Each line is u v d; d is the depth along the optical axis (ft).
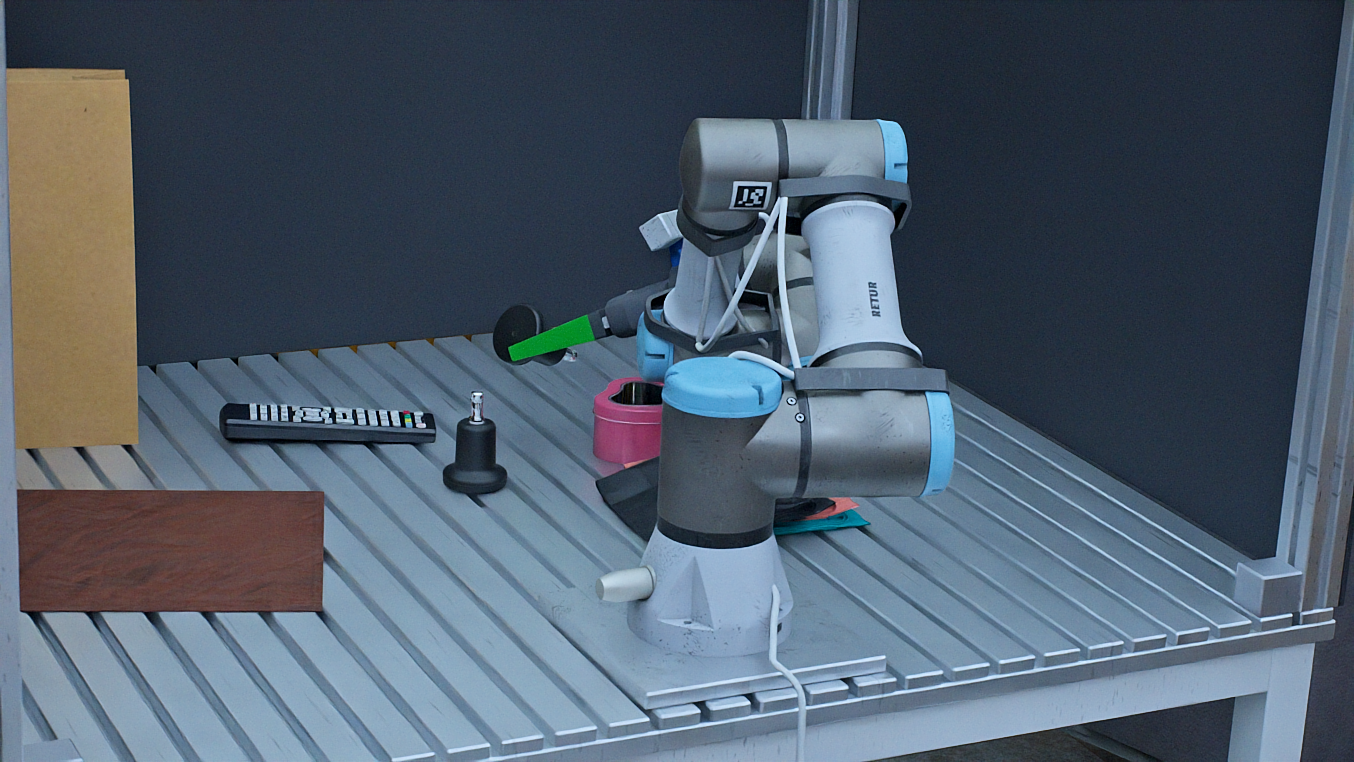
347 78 8.995
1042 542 7.892
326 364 9.165
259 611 7.144
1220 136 7.827
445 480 8.057
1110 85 8.287
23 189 8.017
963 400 9.065
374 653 6.938
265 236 9.035
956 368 9.236
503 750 6.507
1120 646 7.245
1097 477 8.430
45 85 7.961
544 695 6.754
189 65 8.751
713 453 6.812
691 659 6.890
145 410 8.637
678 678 6.778
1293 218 7.567
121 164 8.080
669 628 6.916
